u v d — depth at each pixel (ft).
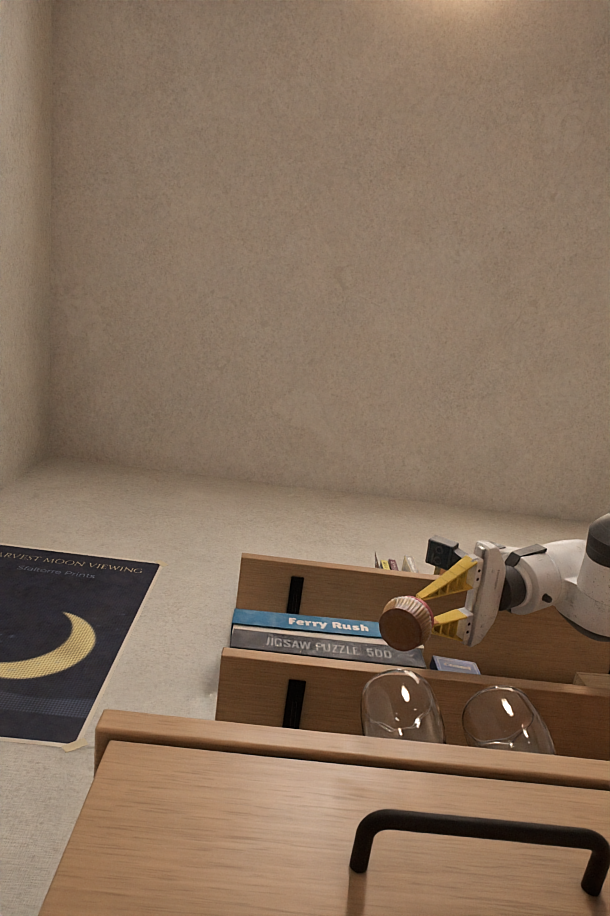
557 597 2.870
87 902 0.980
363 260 6.050
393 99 5.620
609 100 5.630
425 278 6.104
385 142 5.728
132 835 1.104
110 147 5.731
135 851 1.075
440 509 6.663
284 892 1.039
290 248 6.013
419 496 6.811
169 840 1.104
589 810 1.301
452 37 5.473
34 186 5.476
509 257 6.045
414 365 6.369
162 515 5.521
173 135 5.703
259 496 6.316
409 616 2.435
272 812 1.191
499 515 6.728
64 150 5.737
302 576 3.508
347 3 5.391
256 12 5.409
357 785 1.284
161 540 5.028
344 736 1.401
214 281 6.105
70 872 1.023
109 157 5.757
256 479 6.743
